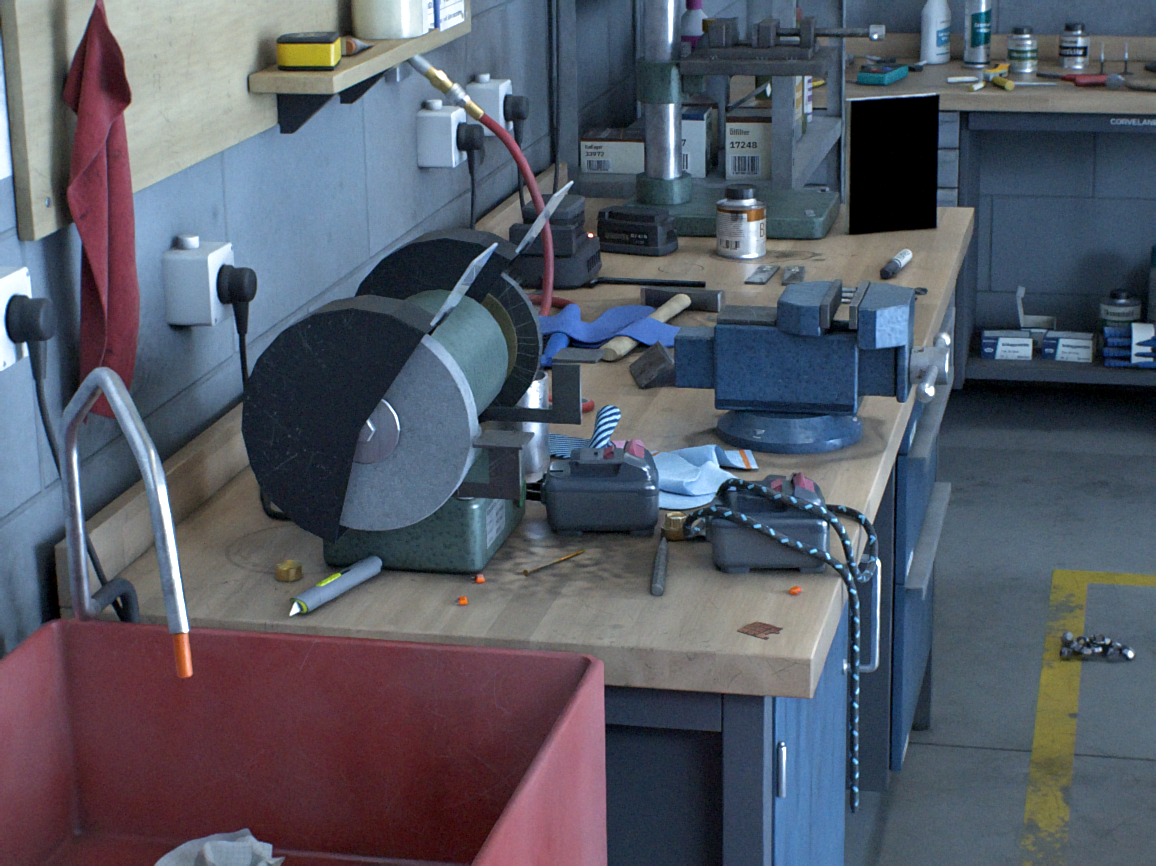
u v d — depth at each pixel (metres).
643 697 2.167
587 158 4.191
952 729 4.165
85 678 2.160
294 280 2.894
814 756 2.484
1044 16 5.969
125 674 2.149
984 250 6.167
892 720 3.586
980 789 3.932
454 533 2.289
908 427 3.454
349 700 2.107
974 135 5.752
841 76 4.720
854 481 2.561
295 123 2.754
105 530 2.287
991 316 6.212
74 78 2.181
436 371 2.171
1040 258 6.141
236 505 2.521
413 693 2.091
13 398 2.173
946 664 4.449
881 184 3.753
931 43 5.892
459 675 2.076
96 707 2.166
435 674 2.081
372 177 3.172
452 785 2.108
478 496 2.237
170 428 2.537
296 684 2.114
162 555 1.828
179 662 1.840
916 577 3.561
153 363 2.484
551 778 1.864
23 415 2.194
